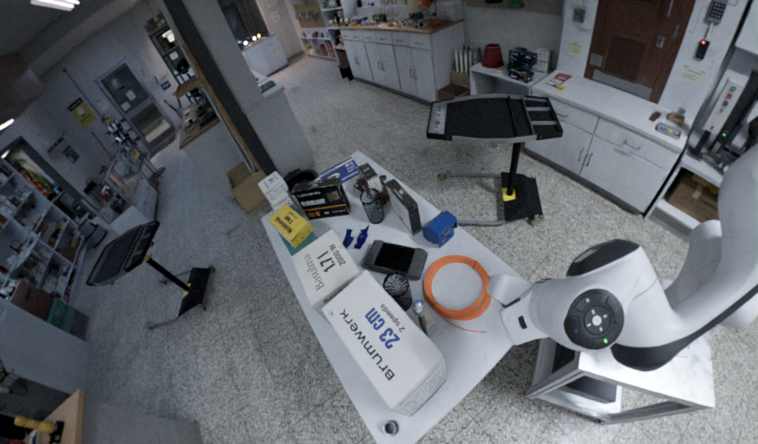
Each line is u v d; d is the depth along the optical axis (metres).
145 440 1.022
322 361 1.590
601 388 0.918
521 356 1.319
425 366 0.485
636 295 0.255
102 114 4.642
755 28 0.661
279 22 6.109
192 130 2.548
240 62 1.988
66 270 2.962
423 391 0.546
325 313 0.608
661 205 1.412
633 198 1.514
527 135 1.319
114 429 0.898
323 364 1.576
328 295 0.719
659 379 0.542
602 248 0.296
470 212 2.014
